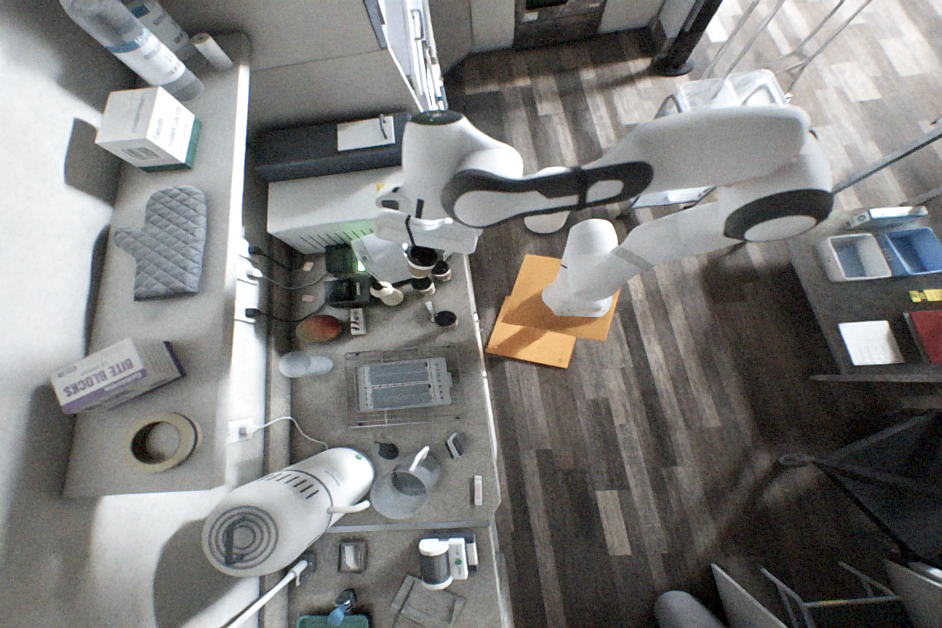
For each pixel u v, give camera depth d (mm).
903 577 1408
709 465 1647
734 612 1416
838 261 1564
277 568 585
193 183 617
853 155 1989
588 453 1717
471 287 1703
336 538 908
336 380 1024
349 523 914
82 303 553
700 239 543
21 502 449
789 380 1709
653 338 1833
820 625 1260
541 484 1702
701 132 355
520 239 2069
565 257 790
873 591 1458
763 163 366
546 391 1818
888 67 2118
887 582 1461
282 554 573
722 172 379
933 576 1335
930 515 1353
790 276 1844
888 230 1660
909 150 1182
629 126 2201
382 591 864
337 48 767
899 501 1375
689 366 1776
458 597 838
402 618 844
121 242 571
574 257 714
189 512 675
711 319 1827
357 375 986
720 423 1690
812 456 1612
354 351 1042
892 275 1587
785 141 346
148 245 562
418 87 913
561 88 2338
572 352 1858
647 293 1901
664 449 1686
